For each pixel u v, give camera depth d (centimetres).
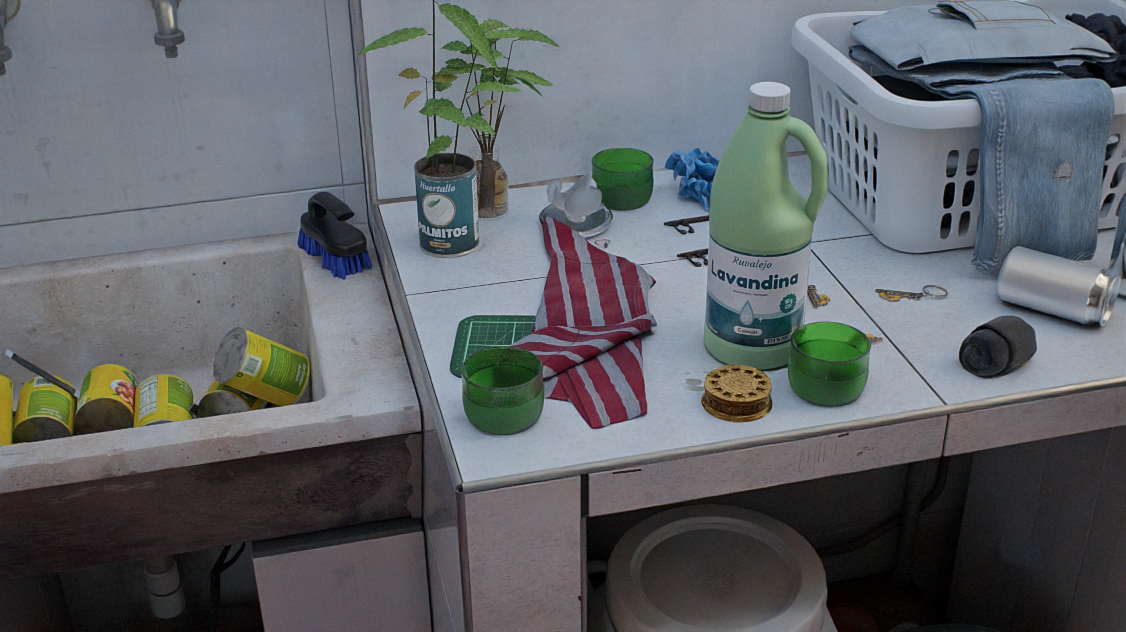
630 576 165.4
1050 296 154.2
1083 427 147.7
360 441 155.2
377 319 170.7
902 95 172.1
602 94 185.5
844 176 179.6
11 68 171.5
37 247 183.9
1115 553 189.8
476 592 138.1
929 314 158.1
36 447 148.0
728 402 139.3
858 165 192.5
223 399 177.7
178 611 204.9
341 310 172.7
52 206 181.7
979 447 145.3
